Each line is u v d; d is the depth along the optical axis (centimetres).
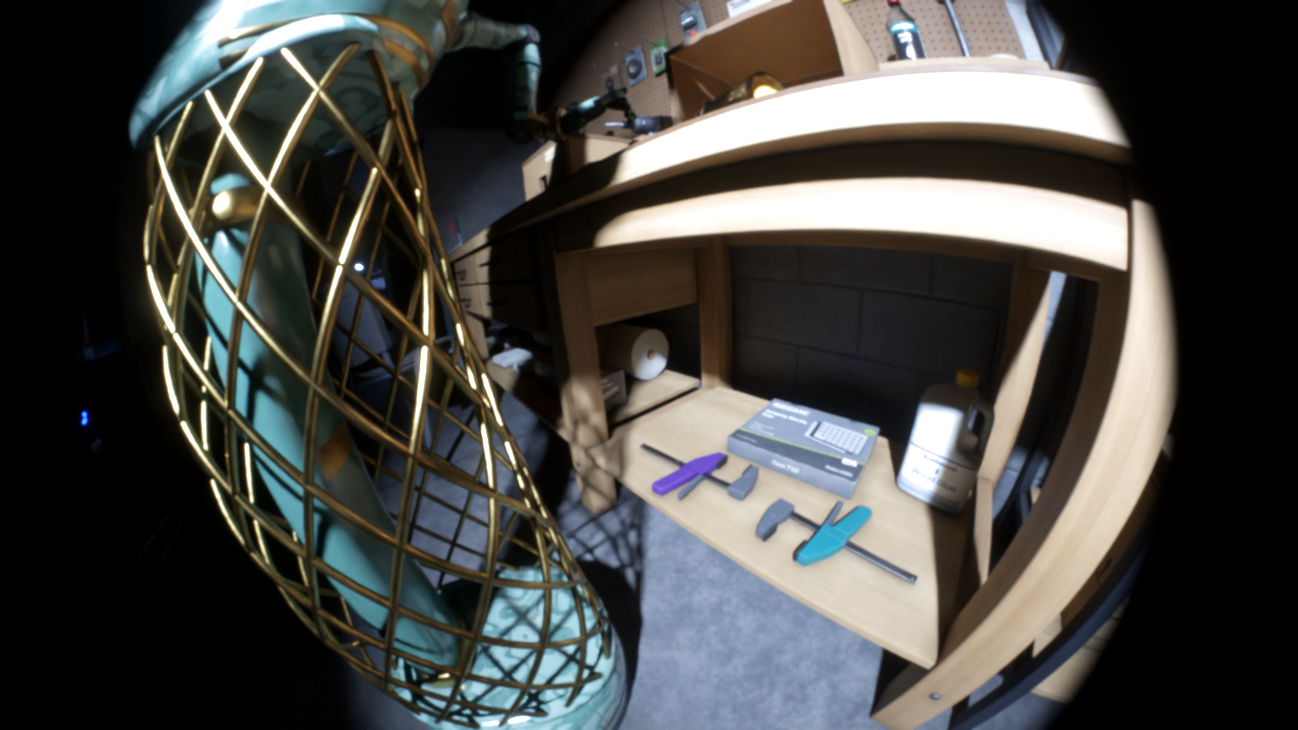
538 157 88.7
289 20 6.5
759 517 56.6
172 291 11.1
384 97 15.8
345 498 24.9
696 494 65.7
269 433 18.1
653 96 107.1
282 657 35.4
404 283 252.1
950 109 11.3
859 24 43.1
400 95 19.7
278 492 19.2
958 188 15.5
